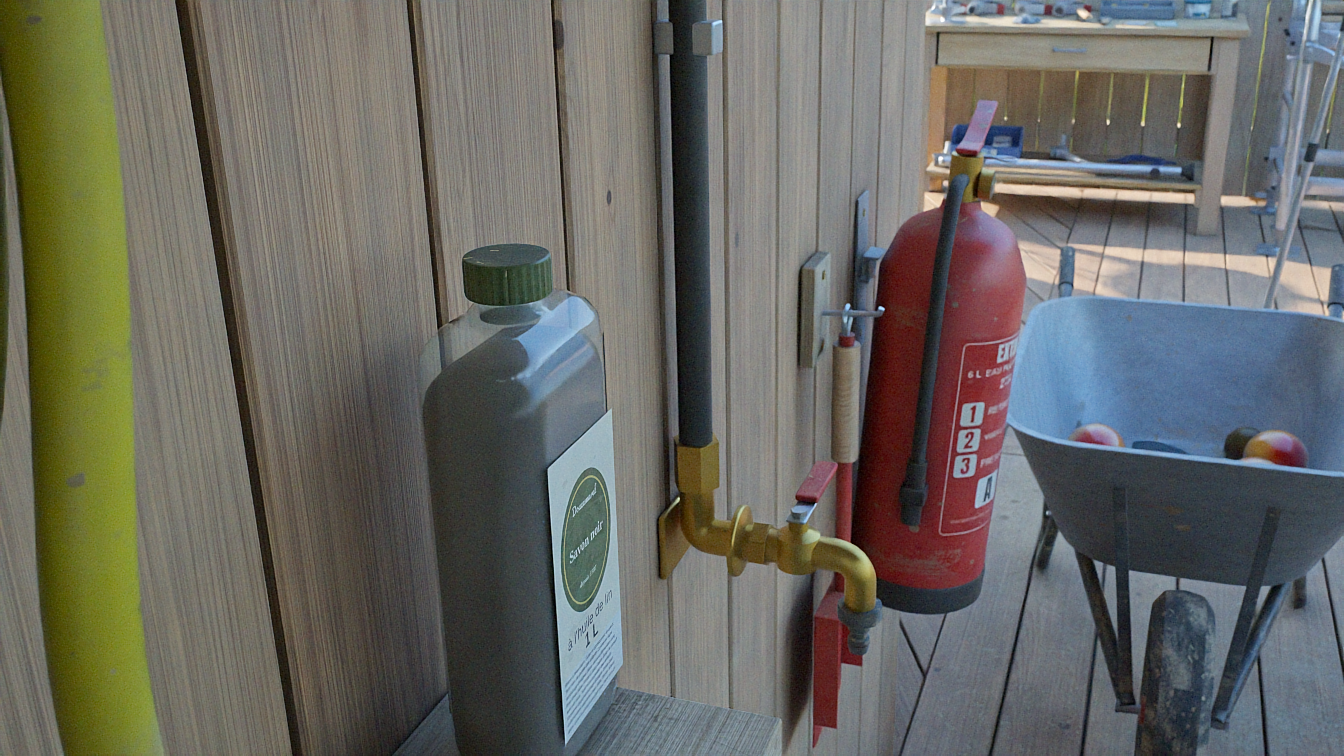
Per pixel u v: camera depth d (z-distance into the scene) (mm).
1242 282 4633
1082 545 2171
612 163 782
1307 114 5465
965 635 2554
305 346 513
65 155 247
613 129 778
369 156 541
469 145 619
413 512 605
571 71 715
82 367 256
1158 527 2056
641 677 928
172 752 465
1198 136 5639
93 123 249
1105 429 2412
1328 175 5518
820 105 1241
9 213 374
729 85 975
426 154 588
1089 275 4752
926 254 1382
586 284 764
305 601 531
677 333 889
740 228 1039
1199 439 2594
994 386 1425
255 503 504
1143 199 5798
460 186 615
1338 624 2560
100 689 267
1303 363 2522
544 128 692
